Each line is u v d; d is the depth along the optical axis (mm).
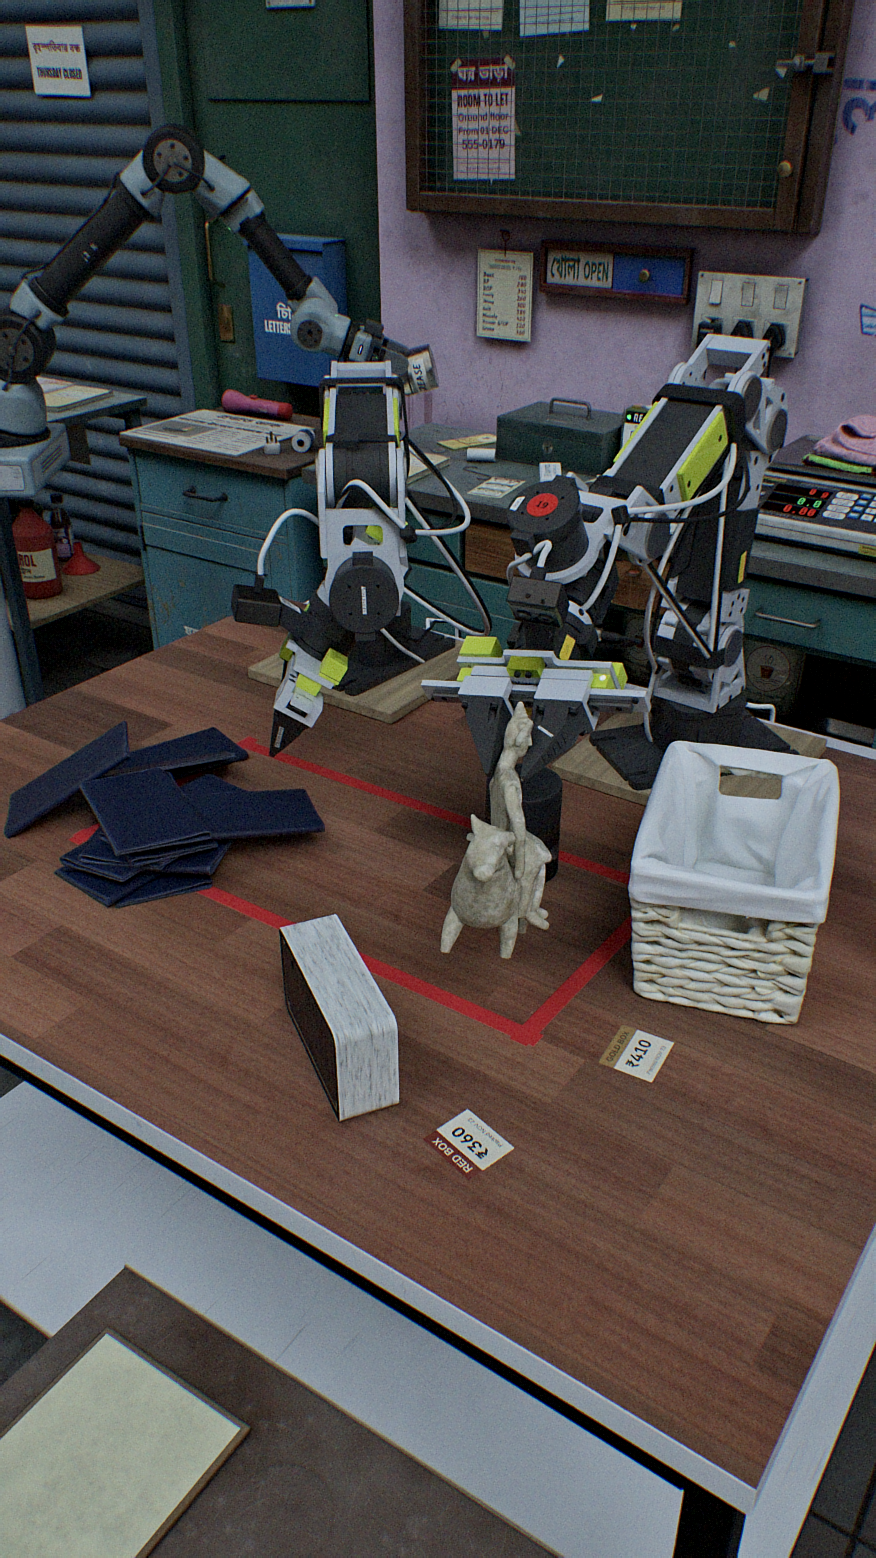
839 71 2048
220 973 1071
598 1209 846
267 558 2679
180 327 3264
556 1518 1186
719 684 1299
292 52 2769
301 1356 1335
